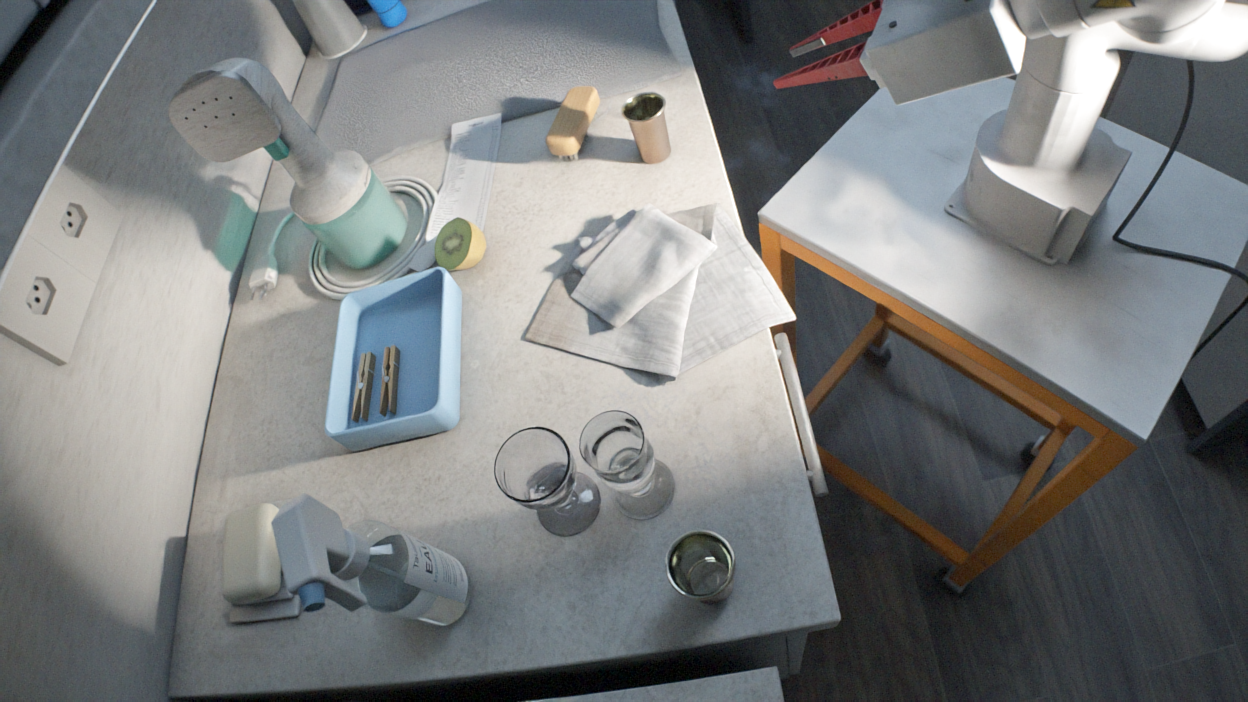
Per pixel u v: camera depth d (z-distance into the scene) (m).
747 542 0.467
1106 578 1.149
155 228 0.617
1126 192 0.609
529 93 0.757
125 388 0.548
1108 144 0.554
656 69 0.725
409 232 0.698
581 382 0.559
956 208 0.641
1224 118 0.916
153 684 0.503
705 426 0.515
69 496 0.467
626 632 0.456
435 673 0.471
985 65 0.352
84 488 0.484
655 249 0.582
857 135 0.721
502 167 0.711
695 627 0.447
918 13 0.366
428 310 0.632
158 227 0.621
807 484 0.476
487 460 0.545
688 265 0.566
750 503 0.479
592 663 0.458
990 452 1.319
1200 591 1.089
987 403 1.368
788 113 1.898
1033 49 0.469
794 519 0.466
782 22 2.113
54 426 0.466
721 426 0.512
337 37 0.914
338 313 0.667
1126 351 0.537
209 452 0.624
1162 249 0.566
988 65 0.351
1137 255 0.575
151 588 0.529
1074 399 0.535
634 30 0.772
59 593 0.438
